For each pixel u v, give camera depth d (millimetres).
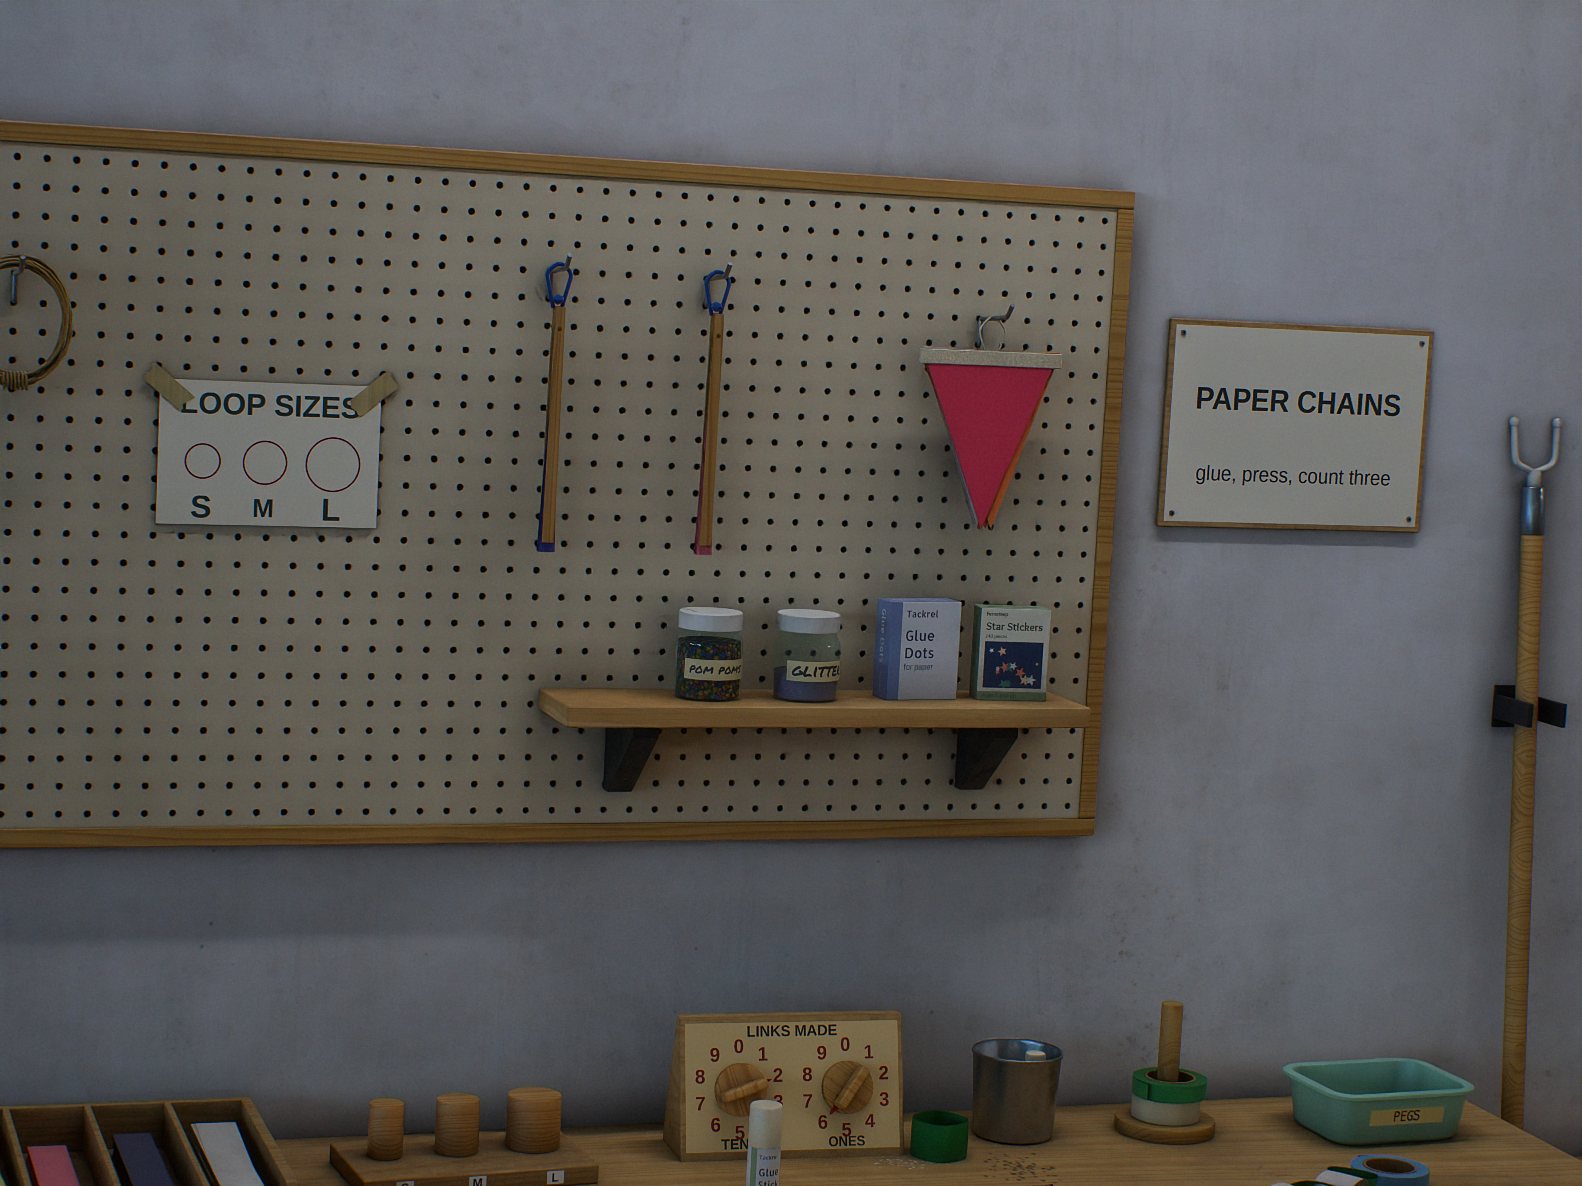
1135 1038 3184
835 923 3061
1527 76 3195
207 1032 2871
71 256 2724
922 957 3096
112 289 2739
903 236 2971
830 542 2985
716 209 2908
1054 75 3027
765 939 3039
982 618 2973
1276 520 3157
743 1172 2864
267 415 2793
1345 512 3181
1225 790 3183
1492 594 3256
